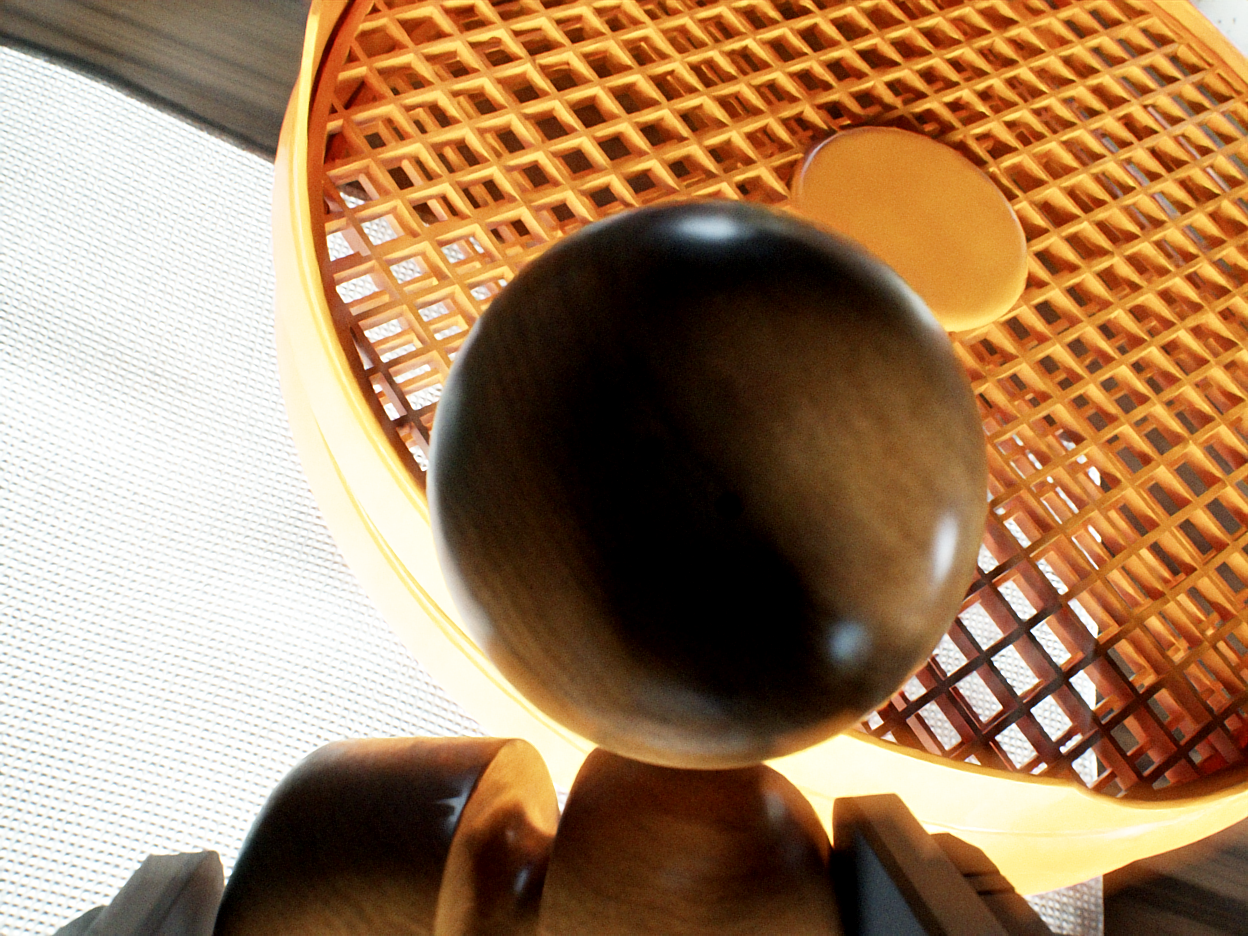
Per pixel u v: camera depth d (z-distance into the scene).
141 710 0.286
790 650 0.090
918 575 0.091
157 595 0.296
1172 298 0.387
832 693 0.093
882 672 0.094
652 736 0.096
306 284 0.258
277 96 0.360
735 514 0.092
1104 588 0.278
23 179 0.327
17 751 0.275
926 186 0.325
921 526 0.090
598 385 0.091
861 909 0.125
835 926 0.119
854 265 0.094
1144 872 0.342
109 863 0.272
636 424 0.090
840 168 0.320
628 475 0.090
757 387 0.089
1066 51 0.375
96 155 0.336
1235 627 0.282
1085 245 0.390
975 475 0.095
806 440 0.088
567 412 0.092
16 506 0.295
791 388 0.089
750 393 0.089
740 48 0.340
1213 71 0.390
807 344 0.089
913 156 0.329
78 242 0.325
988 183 0.332
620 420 0.090
